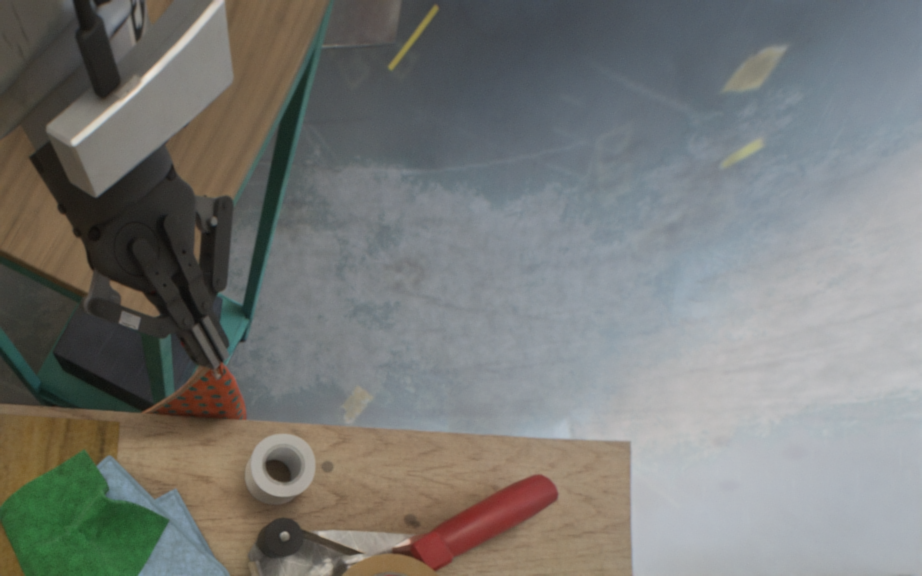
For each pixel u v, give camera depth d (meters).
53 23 0.254
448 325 1.404
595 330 1.405
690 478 1.370
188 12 0.257
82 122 0.250
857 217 1.423
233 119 0.597
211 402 0.500
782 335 1.402
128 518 0.506
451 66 1.466
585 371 1.395
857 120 1.440
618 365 1.397
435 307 1.408
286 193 1.434
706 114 1.448
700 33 1.462
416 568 0.465
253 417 1.374
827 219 1.424
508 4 1.474
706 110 1.449
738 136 1.443
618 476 0.530
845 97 1.444
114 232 0.351
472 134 1.452
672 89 1.454
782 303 1.409
